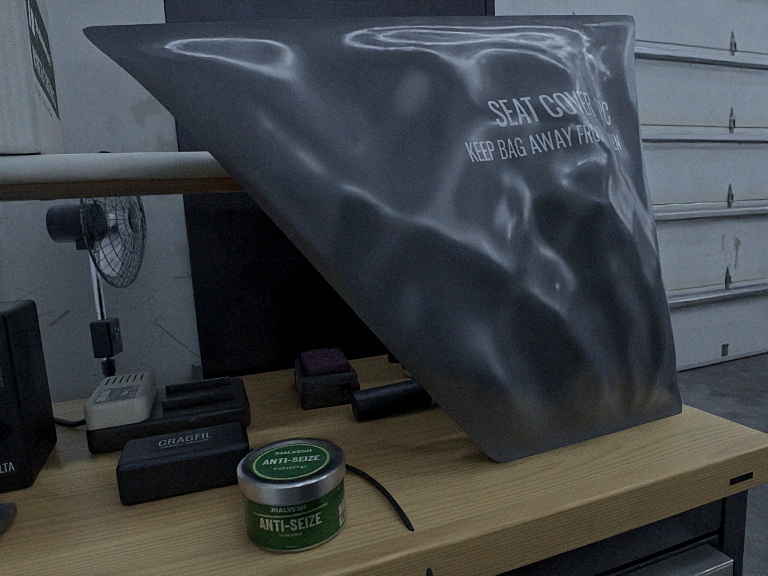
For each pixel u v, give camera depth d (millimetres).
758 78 3329
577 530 390
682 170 3184
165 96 365
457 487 421
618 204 453
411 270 400
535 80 449
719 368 3397
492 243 415
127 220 1961
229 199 771
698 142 3201
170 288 2329
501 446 454
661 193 3145
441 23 456
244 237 784
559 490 406
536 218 442
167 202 2284
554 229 447
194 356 2397
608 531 401
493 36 466
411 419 573
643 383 495
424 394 588
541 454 470
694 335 3379
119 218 1867
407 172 402
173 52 365
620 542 440
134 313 2288
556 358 448
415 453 488
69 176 427
